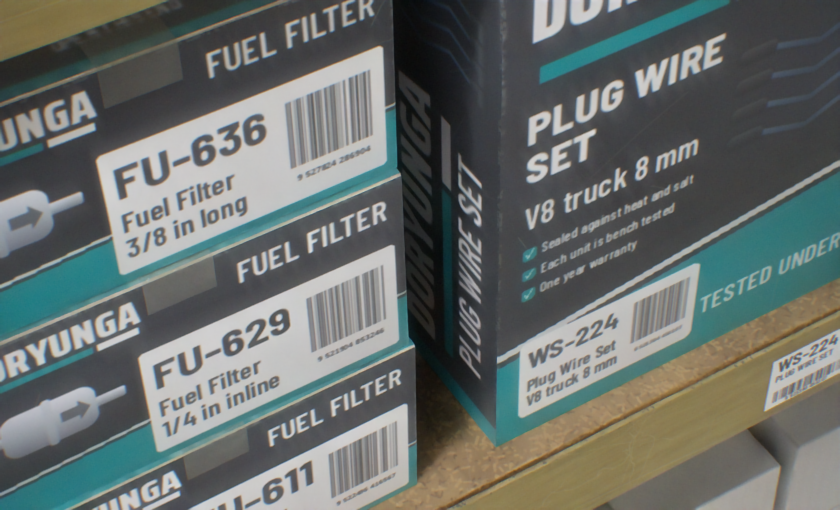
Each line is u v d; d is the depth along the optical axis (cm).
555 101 51.9
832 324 67.2
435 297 61.9
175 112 44.8
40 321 47.2
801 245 65.0
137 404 51.0
